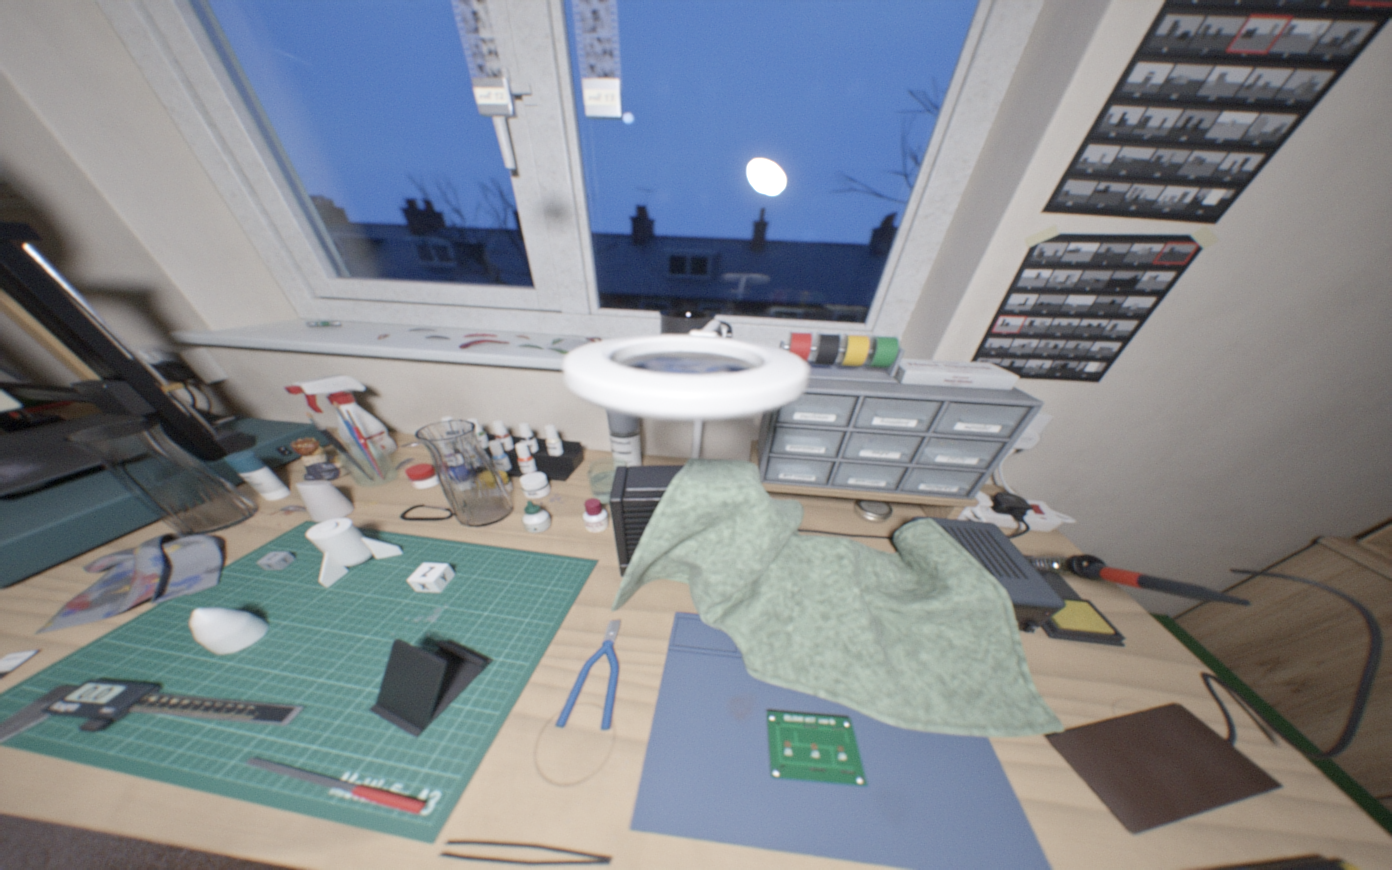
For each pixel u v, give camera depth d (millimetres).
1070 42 406
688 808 290
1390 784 622
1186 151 419
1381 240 450
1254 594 809
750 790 301
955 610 405
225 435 601
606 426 771
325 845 266
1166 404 608
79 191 586
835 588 427
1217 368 564
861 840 278
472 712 343
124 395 493
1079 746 334
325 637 402
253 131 661
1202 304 513
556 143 601
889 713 352
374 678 366
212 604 431
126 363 493
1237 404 595
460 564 500
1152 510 750
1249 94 388
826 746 322
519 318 802
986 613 402
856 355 466
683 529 401
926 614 415
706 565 415
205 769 299
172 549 475
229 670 367
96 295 706
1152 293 511
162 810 279
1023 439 611
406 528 561
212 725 326
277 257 775
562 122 585
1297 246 462
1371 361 534
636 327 785
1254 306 508
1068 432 660
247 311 772
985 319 557
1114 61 384
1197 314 521
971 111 525
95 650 379
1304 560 747
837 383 472
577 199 657
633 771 311
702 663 393
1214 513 738
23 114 527
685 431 756
